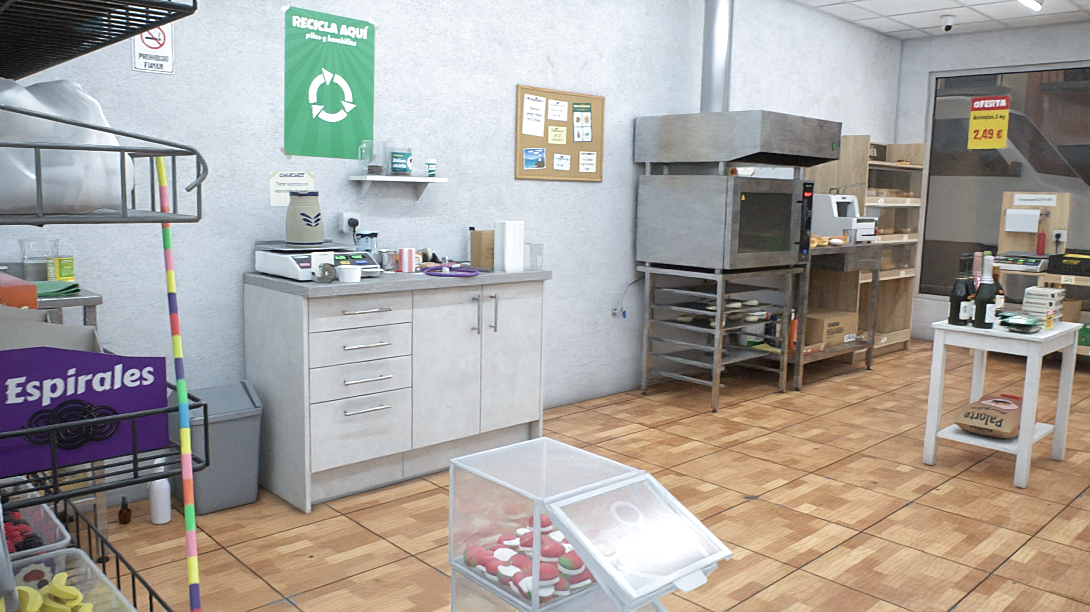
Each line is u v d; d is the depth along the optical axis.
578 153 4.511
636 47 4.753
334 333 3.037
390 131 3.689
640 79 4.809
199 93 3.094
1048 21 6.195
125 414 0.632
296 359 3.005
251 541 2.789
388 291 3.132
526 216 4.313
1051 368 6.048
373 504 3.149
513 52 4.126
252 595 2.422
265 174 3.310
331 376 3.049
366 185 3.574
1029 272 6.088
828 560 2.757
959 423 3.702
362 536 2.858
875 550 2.842
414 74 3.741
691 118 4.503
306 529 2.902
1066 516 3.180
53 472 0.602
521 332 3.687
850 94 6.574
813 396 5.032
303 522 2.961
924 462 3.780
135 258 3.004
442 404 3.424
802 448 3.986
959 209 9.485
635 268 4.970
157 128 3.005
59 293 2.459
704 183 4.473
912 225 6.483
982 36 6.631
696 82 5.177
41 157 0.606
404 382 3.279
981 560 2.776
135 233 2.994
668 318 5.251
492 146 4.103
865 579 2.623
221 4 3.111
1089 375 5.833
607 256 4.784
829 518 3.121
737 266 4.454
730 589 2.539
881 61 6.884
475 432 3.567
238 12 3.159
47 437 0.654
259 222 3.316
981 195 9.299
